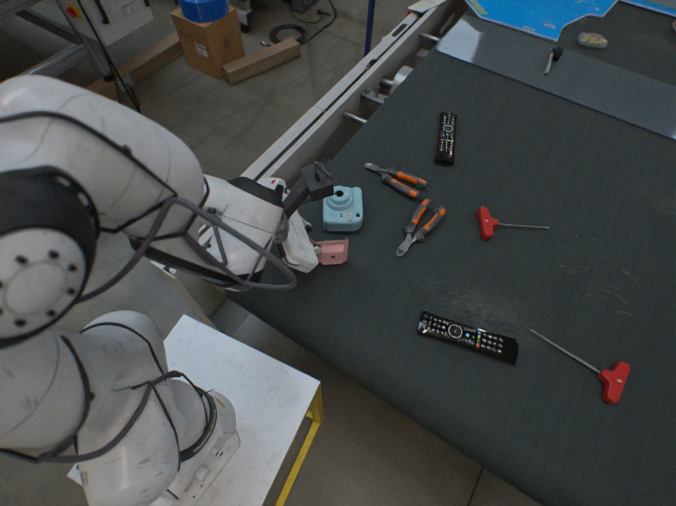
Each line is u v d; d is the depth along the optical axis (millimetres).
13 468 1395
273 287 506
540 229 980
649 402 764
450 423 746
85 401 345
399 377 779
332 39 2901
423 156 1105
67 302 240
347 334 820
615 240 968
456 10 1793
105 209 315
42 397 307
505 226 982
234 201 567
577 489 685
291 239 734
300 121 1240
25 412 295
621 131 1184
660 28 1507
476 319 846
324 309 849
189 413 549
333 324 831
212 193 583
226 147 2275
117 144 286
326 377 1595
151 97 2494
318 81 2629
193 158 388
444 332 807
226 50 2530
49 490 1363
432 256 929
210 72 2596
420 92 1257
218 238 541
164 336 1667
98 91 2358
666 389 778
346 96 1236
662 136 1177
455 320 844
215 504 708
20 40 2784
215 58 2482
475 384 773
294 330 848
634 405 760
